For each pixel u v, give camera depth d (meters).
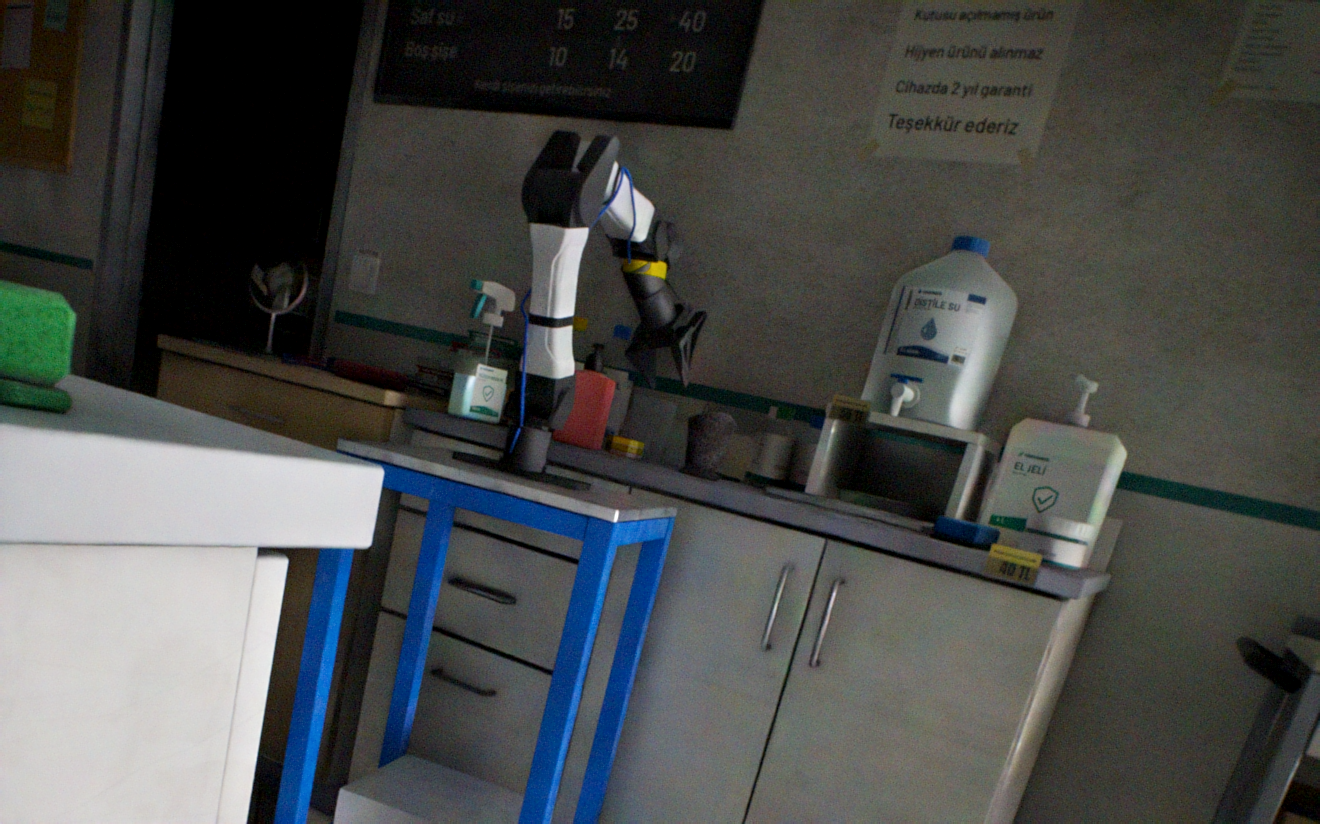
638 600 1.642
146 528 0.310
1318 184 1.594
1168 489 1.738
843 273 1.978
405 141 2.476
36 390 0.305
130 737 0.343
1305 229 1.608
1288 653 1.613
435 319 2.484
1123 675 1.802
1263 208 1.633
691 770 1.703
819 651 1.571
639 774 1.755
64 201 3.157
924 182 1.886
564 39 2.222
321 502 0.368
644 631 1.666
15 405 0.302
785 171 2.015
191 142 4.379
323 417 2.062
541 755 1.389
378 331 2.577
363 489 0.383
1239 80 1.630
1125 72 1.709
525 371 1.475
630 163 2.181
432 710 1.975
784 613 1.593
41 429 0.275
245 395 2.168
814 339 2.019
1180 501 1.731
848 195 1.958
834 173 1.967
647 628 1.719
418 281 2.498
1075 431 1.648
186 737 0.364
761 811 1.647
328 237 2.622
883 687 1.526
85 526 0.293
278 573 0.377
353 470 0.376
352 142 2.551
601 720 1.697
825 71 1.957
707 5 2.052
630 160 2.181
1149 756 1.794
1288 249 1.622
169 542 0.320
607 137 1.363
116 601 0.322
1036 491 1.676
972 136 1.836
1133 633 1.787
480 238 2.394
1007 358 1.845
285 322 5.475
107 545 0.313
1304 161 1.600
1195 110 1.665
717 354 2.125
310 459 0.358
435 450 1.608
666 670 1.708
